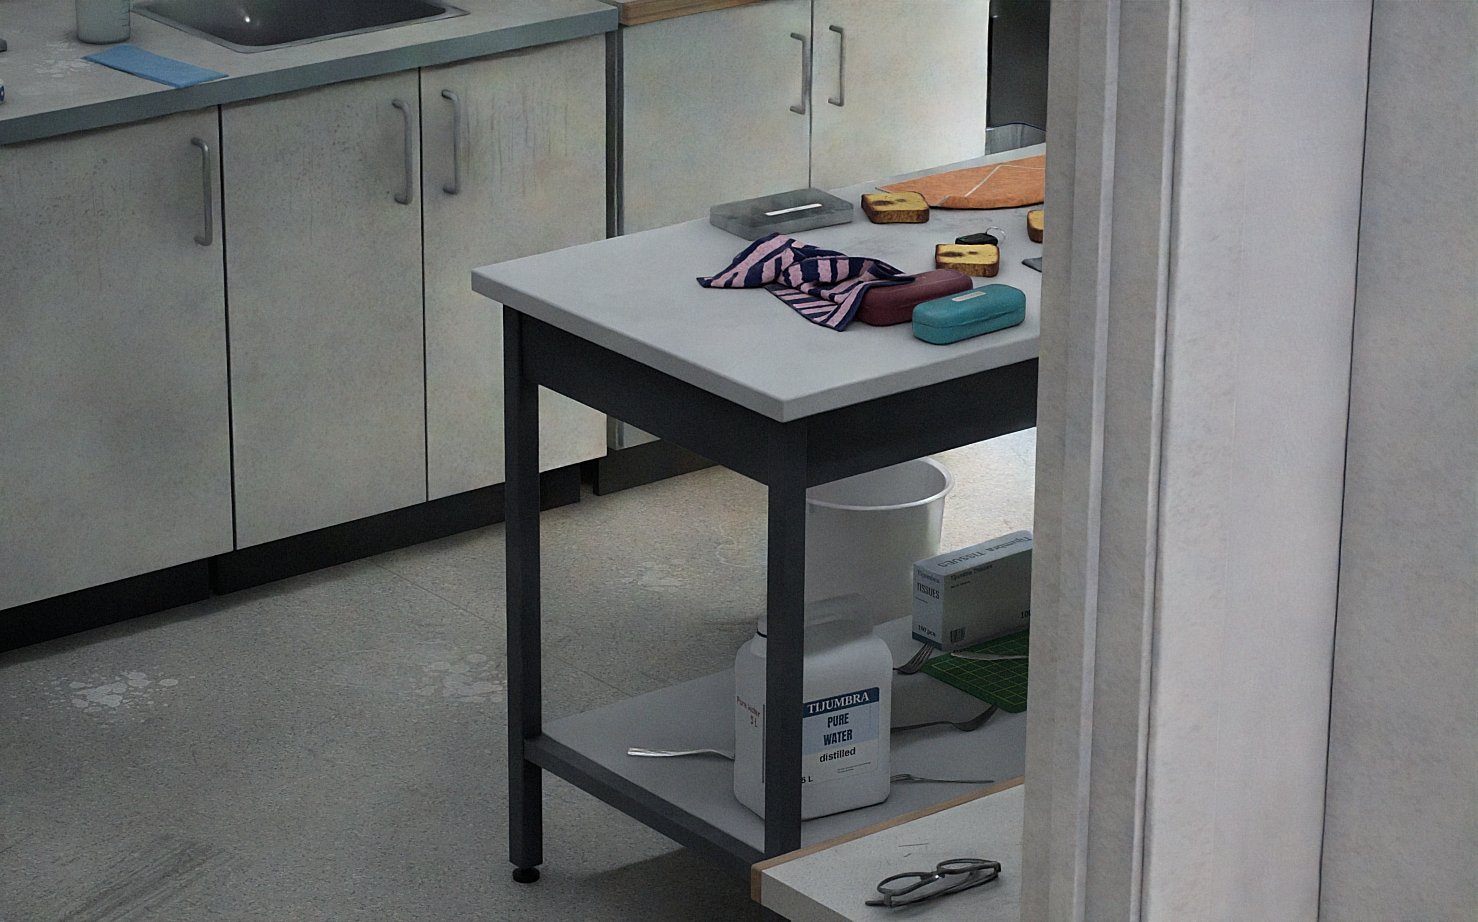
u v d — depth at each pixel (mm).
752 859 5702
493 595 7151
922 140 7720
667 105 7340
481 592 7163
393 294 7098
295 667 6863
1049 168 3199
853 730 5797
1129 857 3295
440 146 7072
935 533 6905
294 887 6125
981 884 4095
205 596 7124
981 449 7821
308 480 7098
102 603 7002
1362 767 3368
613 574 7242
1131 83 3110
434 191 7090
